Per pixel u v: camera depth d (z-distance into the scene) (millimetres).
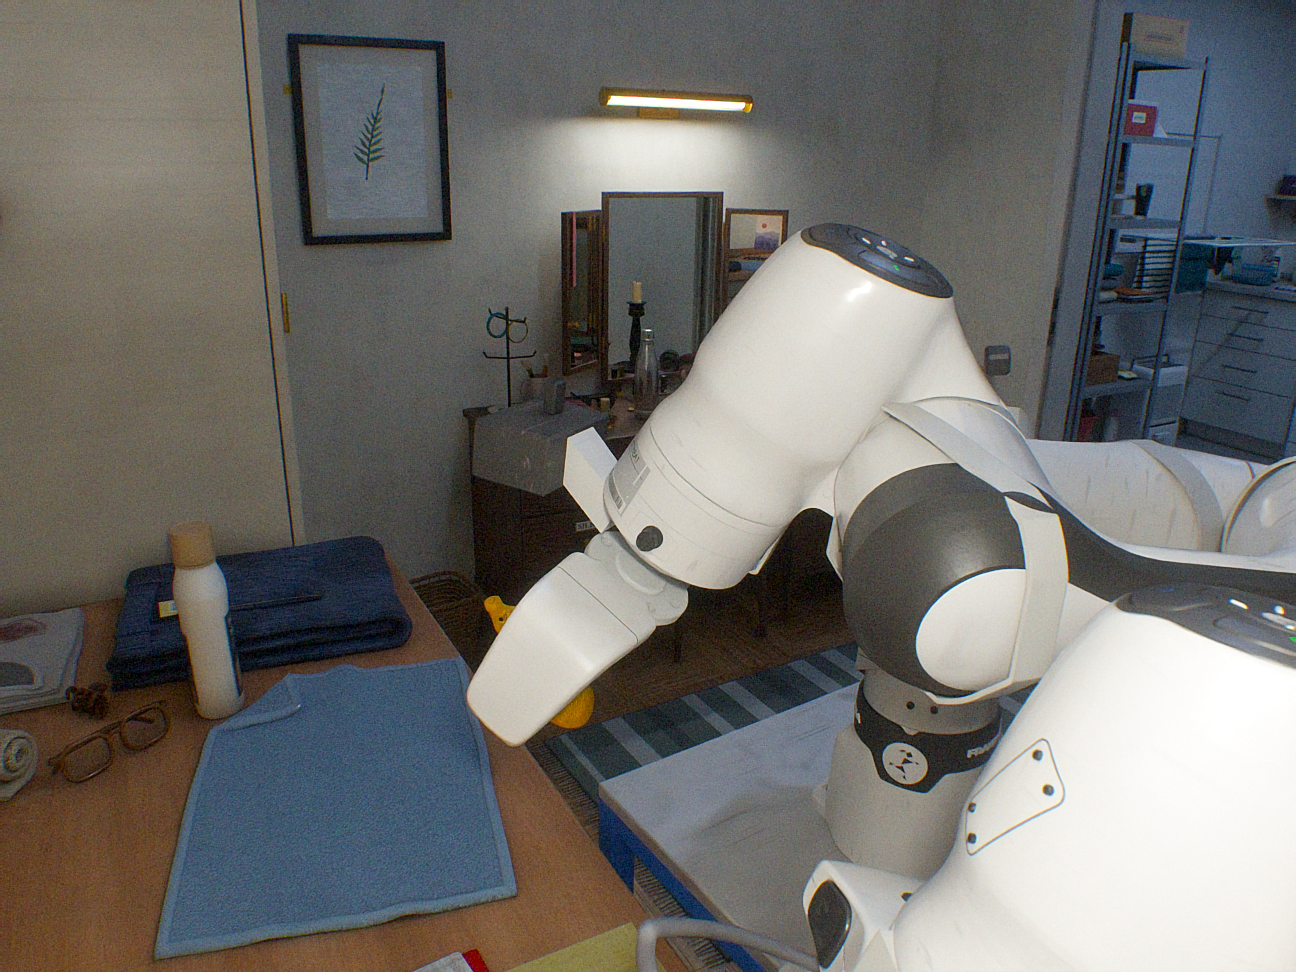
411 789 925
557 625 434
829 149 3188
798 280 398
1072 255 2980
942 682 375
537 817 897
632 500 455
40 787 910
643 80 2792
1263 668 197
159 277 1219
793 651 2979
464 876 812
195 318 1255
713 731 2546
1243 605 228
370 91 2420
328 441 2652
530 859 843
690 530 443
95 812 879
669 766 921
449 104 2542
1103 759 214
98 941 732
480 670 444
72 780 909
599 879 821
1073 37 2798
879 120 3254
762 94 3000
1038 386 3114
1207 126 4795
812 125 3126
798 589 3404
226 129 1206
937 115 3338
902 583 360
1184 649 209
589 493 497
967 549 349
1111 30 2780
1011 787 235
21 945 722
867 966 265
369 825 873
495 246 2723
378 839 855
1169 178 4759
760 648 2993
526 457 483
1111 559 359
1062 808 219
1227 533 518
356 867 820
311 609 1182
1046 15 2885
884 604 368
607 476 497
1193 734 202
